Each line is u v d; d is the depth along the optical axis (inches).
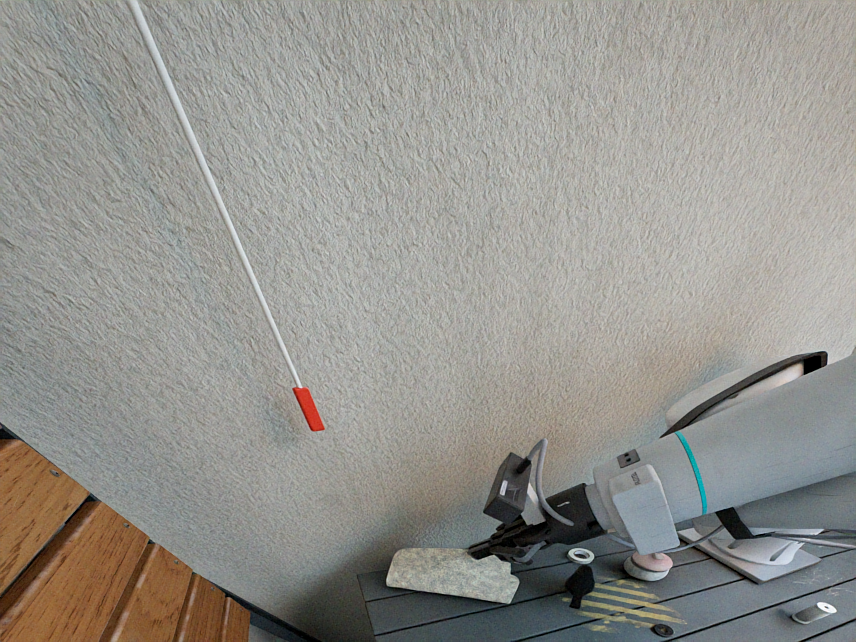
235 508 13.97
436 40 6.57
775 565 21.37
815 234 12.34
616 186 9.32
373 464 14.40
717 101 8.57
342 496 15.31
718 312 13.74
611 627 16.40
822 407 7.23
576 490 11.29
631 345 13.69
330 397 11.51
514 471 11.44
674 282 12.10
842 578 21.75
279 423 11.68
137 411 10.03
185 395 10.09
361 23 6.17
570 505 11.26
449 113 7.35
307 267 8.64
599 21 7.00
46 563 7.47
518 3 6.52
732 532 13.92
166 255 7.71
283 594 20.08
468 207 8.69
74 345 8.43
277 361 10.13
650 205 9.94
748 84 8.50
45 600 7.05
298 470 13.45
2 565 6.50
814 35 8.17
